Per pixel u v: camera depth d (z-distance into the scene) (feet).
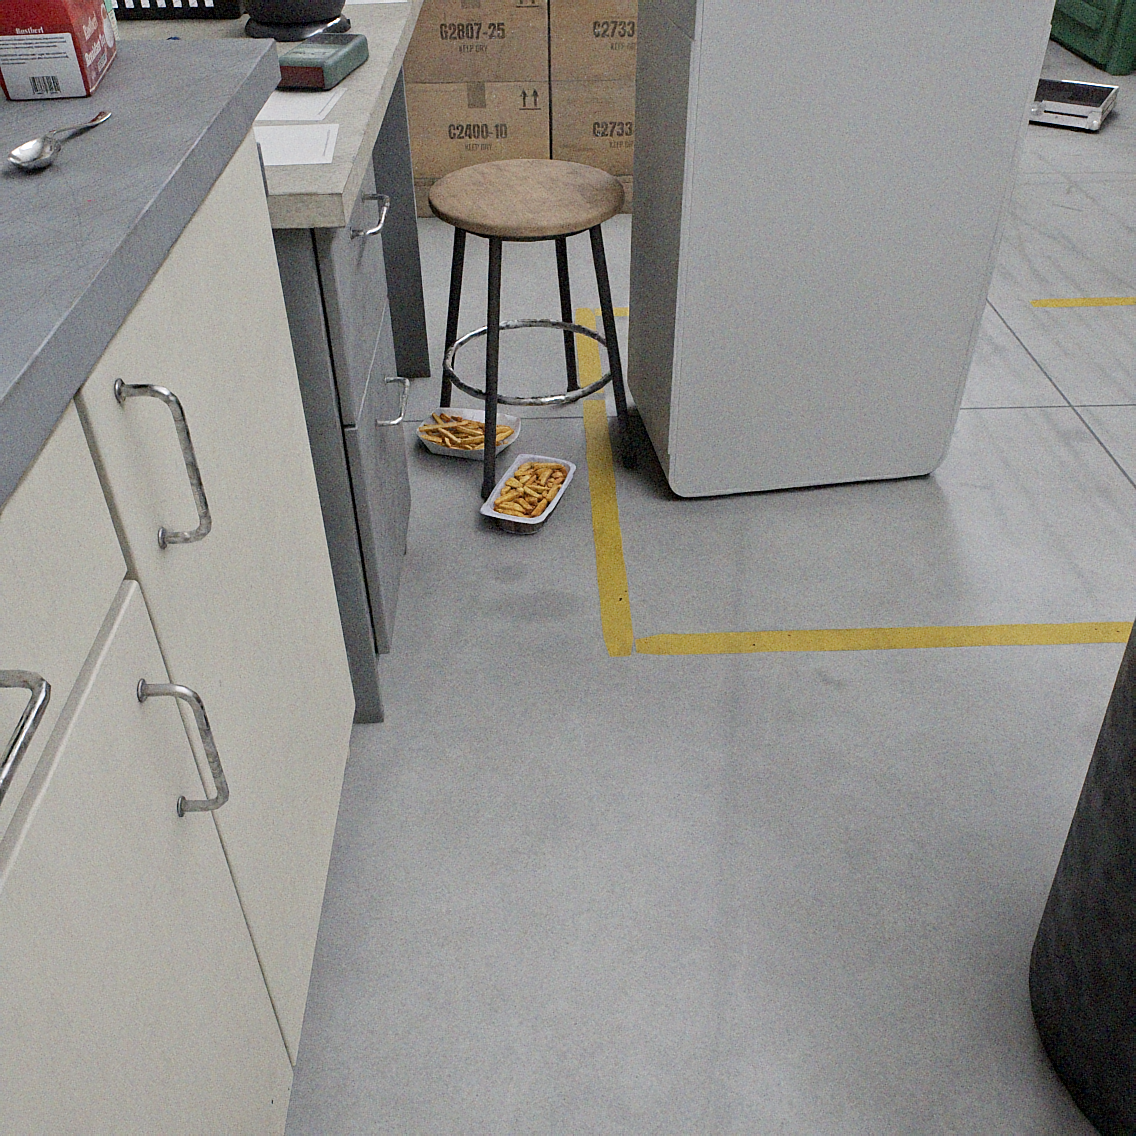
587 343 8.183
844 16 4.988
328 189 3.542
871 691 5.264
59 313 1.744
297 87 4.454
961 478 6.717
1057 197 10.569
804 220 5.553
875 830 4.610
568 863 4.488
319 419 4.122
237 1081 2.864
